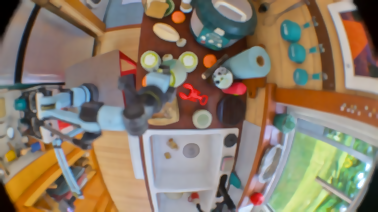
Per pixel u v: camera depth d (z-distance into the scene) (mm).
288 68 350
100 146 1515
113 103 643
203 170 918
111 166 1585
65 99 337
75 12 565
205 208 850
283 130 406
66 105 369
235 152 727
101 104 203
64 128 816
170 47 582
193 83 626
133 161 1602
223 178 731
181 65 381
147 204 1785
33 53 288
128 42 1344
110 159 1565
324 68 179
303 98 279
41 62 405
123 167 1609
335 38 107
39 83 474
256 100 581
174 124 649
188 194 969
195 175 870
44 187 383
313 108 237
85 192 1032
